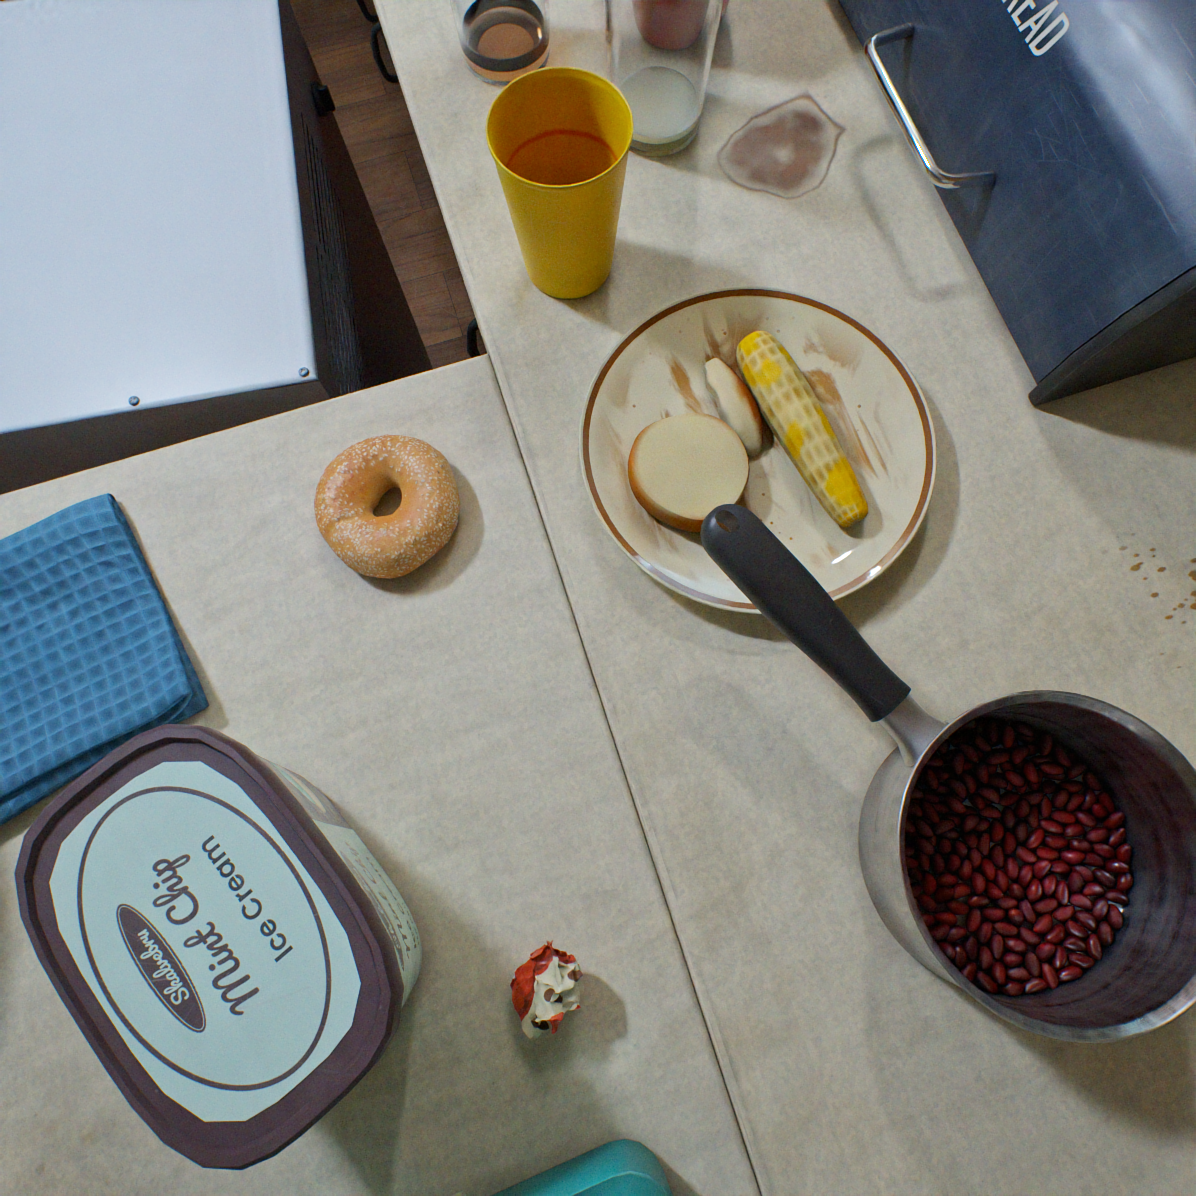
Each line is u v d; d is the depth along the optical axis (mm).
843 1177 395
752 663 460
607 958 421
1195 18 396
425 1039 412
